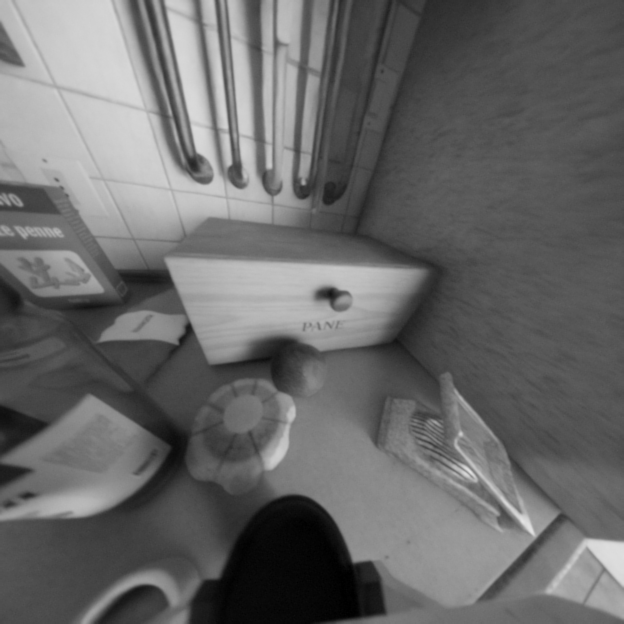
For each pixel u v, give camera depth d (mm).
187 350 269
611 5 138
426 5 266
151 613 89
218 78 256
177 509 143
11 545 119
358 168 386
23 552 118
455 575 138
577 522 174
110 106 245
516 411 209
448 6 239
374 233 415
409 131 309
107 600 83
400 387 274
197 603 68
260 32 241
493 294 220
